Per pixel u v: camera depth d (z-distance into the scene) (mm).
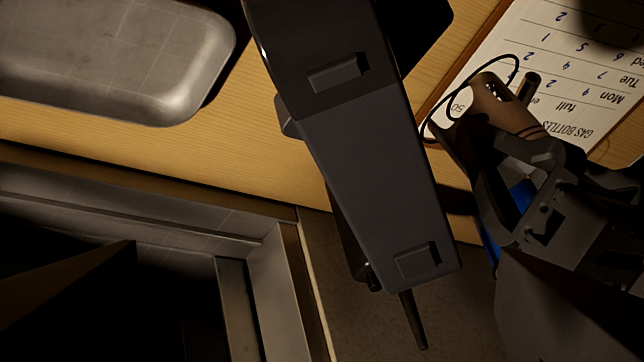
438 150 755
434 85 682
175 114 614
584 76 714
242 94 635
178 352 902
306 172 733
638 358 71
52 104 569
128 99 602
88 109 583
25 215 656
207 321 815
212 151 680
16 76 559
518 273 102
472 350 788
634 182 397
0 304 81
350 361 680
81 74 577
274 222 748
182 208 699
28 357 79
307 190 755
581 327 83
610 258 350
